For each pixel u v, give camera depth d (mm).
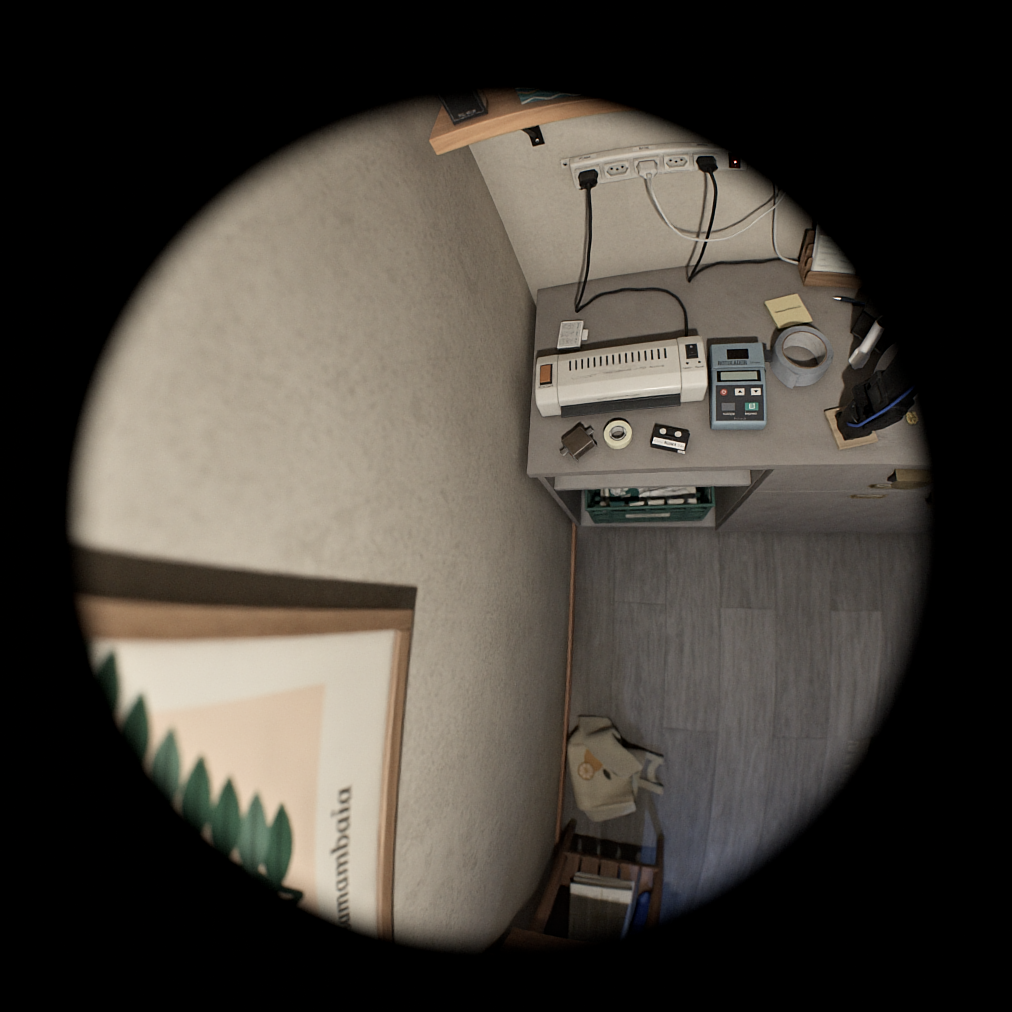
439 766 506
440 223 503
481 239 641
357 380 361
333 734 310
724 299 756
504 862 759
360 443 367
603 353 754
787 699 1174
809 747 1112
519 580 849
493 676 699
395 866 399
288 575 288
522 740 874
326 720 304
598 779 1283
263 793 240
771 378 693
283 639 268
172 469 206
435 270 495
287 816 257
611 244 775
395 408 419
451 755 540
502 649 745
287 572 288
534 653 969
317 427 315
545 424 841
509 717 785
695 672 1299
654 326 800
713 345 697
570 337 850
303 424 301
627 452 765
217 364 230
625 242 765
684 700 1291
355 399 359
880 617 1113
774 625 1240
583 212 705
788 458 656
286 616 264
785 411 673
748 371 669
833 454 628
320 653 301
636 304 825
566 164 602
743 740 1195
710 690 1269
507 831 776
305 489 305
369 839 343
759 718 1193
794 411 667
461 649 574
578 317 870
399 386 426
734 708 1229
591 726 1337
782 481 747
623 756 1209
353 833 323
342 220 327
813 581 1221
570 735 1399
